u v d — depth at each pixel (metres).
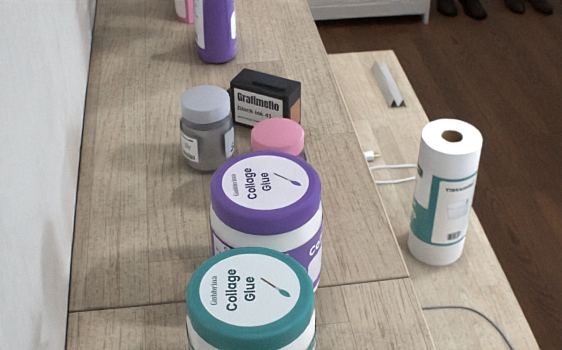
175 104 0.734
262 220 0.477
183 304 0.542
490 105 3.467
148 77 0.772
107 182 0.645
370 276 0.561
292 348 0.423
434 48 3.861
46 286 0.476
